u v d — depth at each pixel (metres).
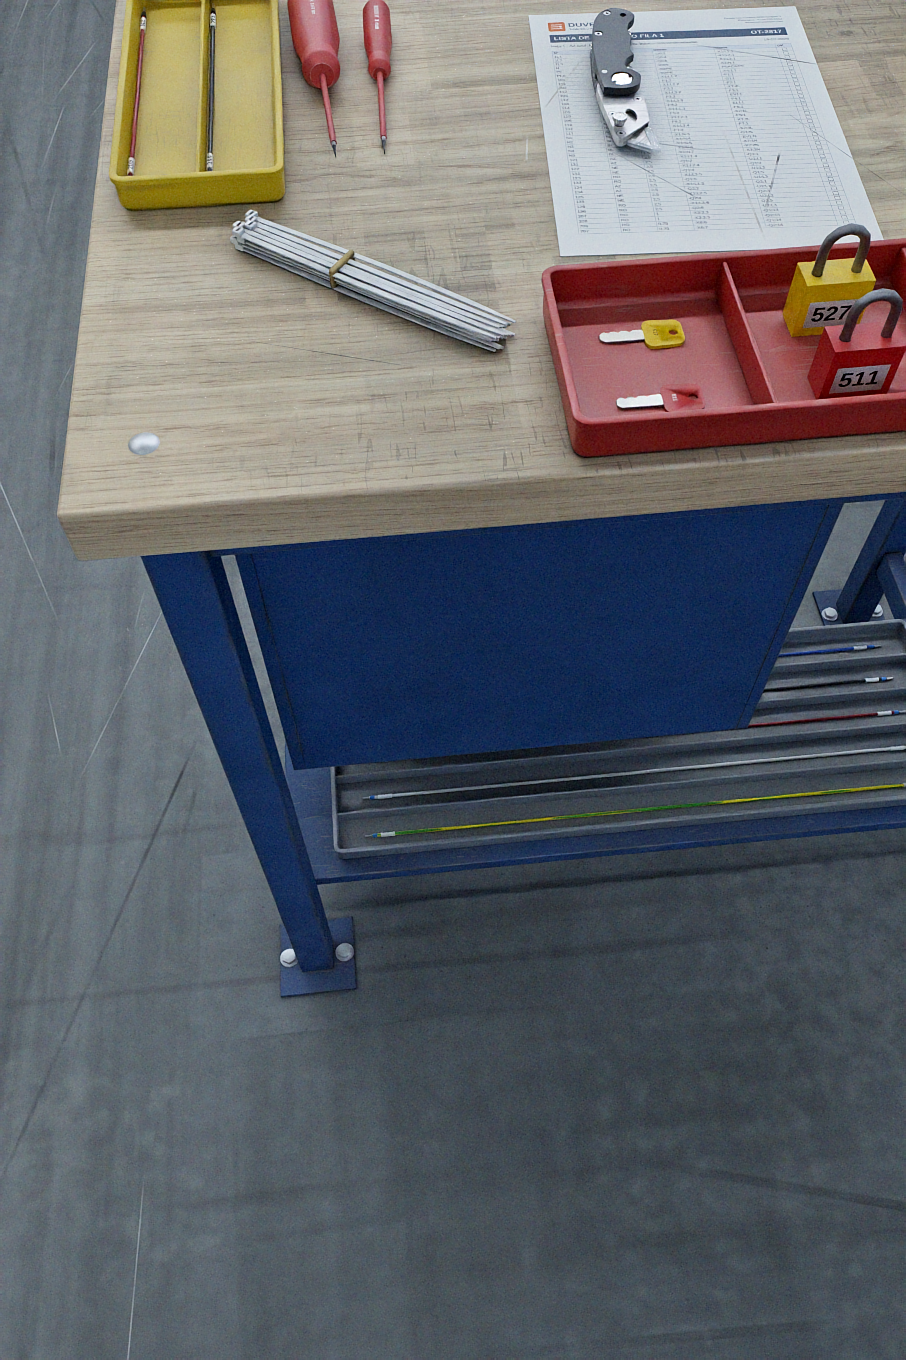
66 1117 1.265
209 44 0.846
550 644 0.927
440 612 0.872
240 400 0.643
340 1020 1.321
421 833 1.243
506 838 1.226
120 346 0.669
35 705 1.566
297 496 0.603
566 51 0.844
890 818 1.254
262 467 0.614
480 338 0.662
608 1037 1.308
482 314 0.664
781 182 0.752
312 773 1.291
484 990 1.339
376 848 1.211
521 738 1.057
